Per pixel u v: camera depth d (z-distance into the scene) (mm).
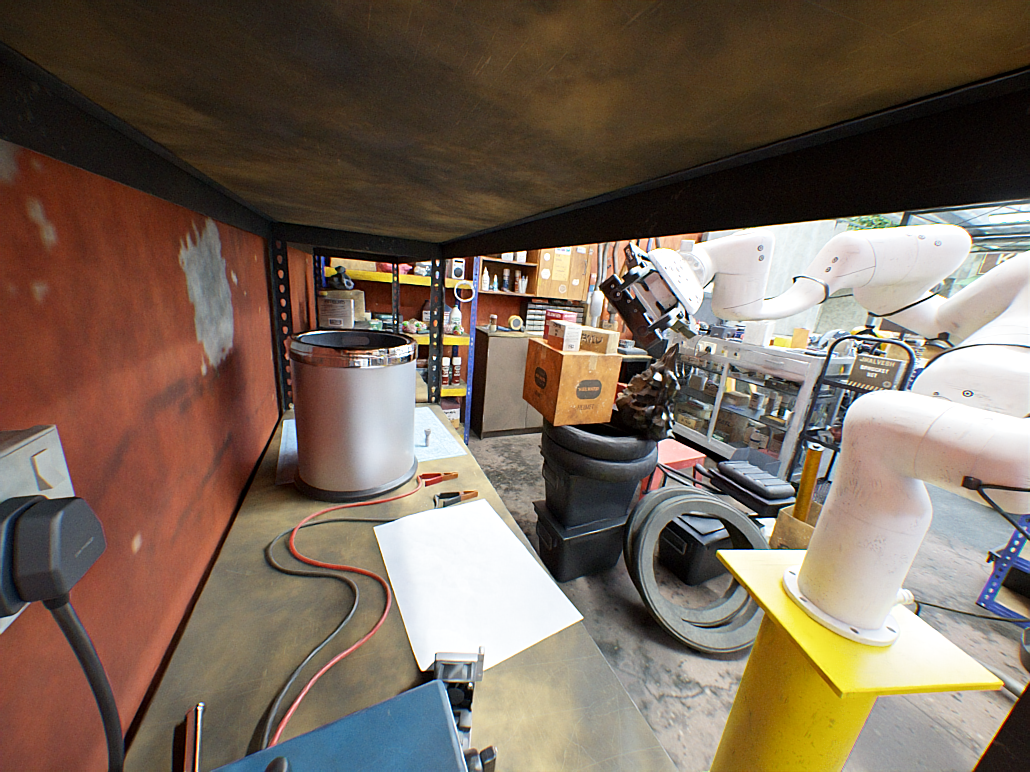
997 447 348
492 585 514
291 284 1325
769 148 231
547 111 216
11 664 226
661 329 426
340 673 385
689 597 1598
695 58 157
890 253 516
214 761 308
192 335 494
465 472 811
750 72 162
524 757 330
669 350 1301
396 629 438
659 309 486
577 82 183
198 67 204
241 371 705
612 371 1427
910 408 414
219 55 190
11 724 224
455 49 166
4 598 168
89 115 286
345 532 591
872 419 437
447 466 830
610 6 133
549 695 383
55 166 271
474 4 138
